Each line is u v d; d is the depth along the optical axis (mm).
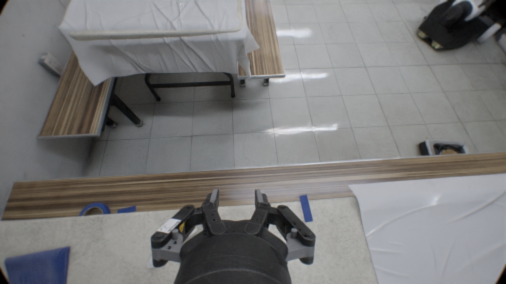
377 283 505
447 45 1819
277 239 160
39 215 817
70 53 1176
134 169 1350
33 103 1026
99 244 521
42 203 836
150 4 914
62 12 1228
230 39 868
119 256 511
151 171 1349
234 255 107
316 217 565
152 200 855
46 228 532
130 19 865
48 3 1133
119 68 972
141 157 1386
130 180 887
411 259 527
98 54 902
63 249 504
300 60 1800
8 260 481
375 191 597
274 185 898
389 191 596
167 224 173
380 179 924
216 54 946
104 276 493
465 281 510
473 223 568
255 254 111
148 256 513
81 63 900
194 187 884
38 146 1040
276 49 1241
